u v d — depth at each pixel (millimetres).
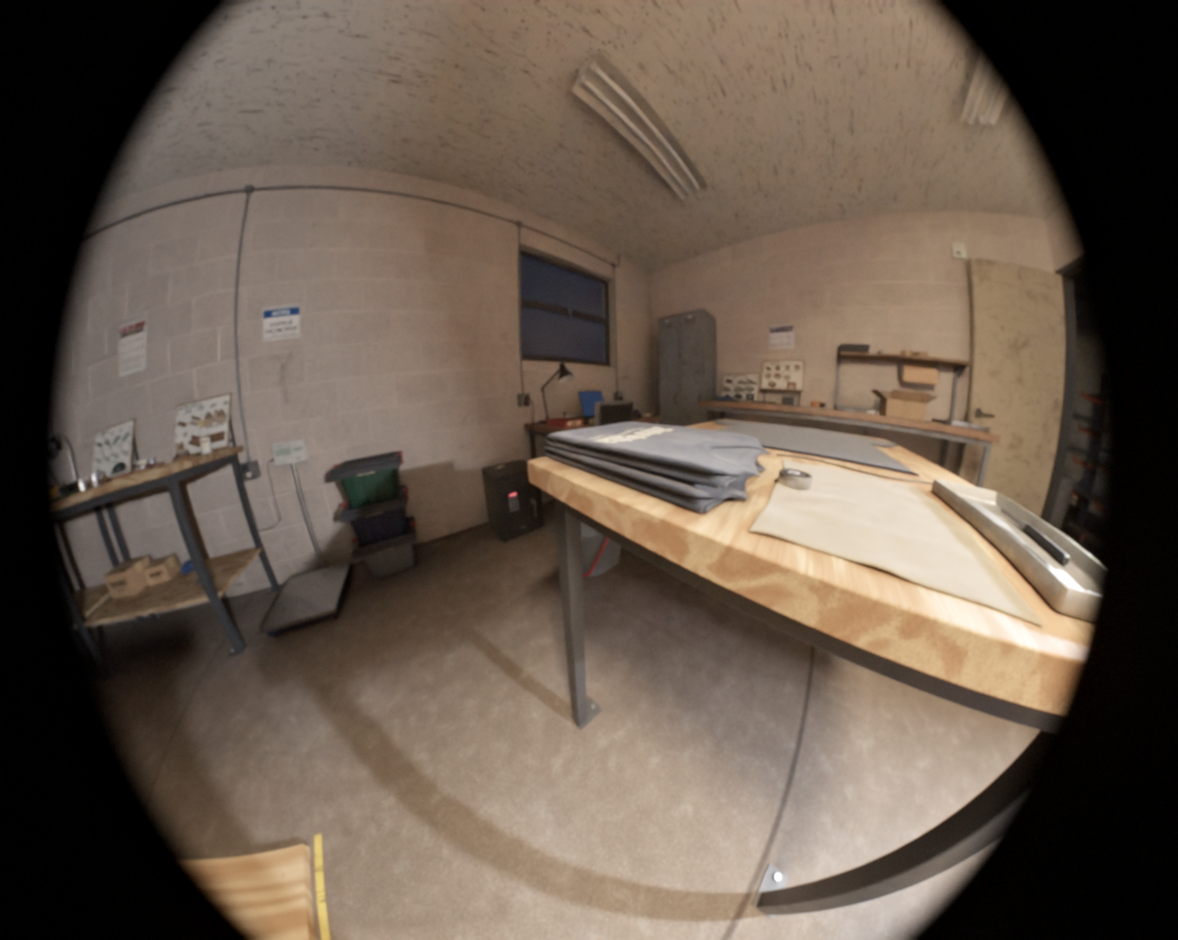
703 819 294
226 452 550
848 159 603
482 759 460
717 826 269
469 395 1702
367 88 394
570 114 853
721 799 325
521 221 1656
